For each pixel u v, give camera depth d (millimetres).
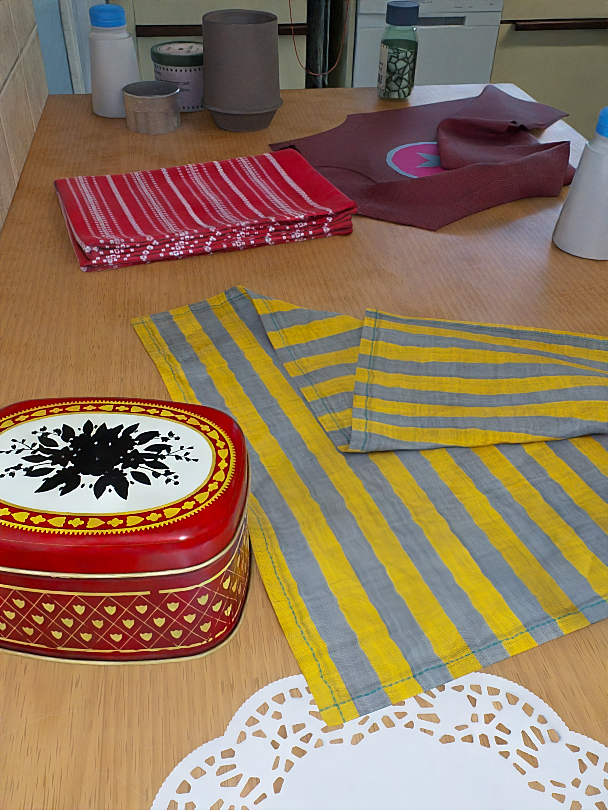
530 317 538
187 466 302
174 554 275
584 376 455
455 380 468
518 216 675
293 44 2257
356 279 578
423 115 891
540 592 345
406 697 302
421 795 273
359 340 499
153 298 549
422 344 495
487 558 360
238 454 310
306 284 570
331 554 360
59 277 570
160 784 275
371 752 285
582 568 356
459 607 337
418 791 275
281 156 722
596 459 418
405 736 291
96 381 468
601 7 2334
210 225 617
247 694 303
